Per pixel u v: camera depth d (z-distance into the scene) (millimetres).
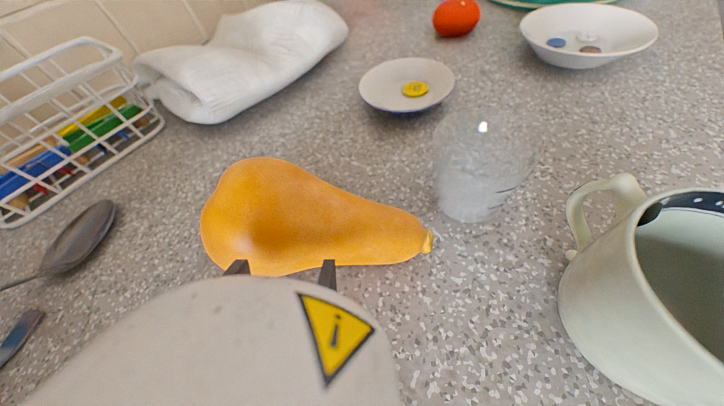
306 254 118
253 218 107
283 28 267
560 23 258
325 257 122
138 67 265
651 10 274
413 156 196
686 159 161
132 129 273
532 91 222
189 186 213
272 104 269
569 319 99
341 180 193
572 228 111
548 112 204
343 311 56
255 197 109
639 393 83
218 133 252
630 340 73
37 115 297
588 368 109
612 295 77
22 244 202
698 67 210
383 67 247
